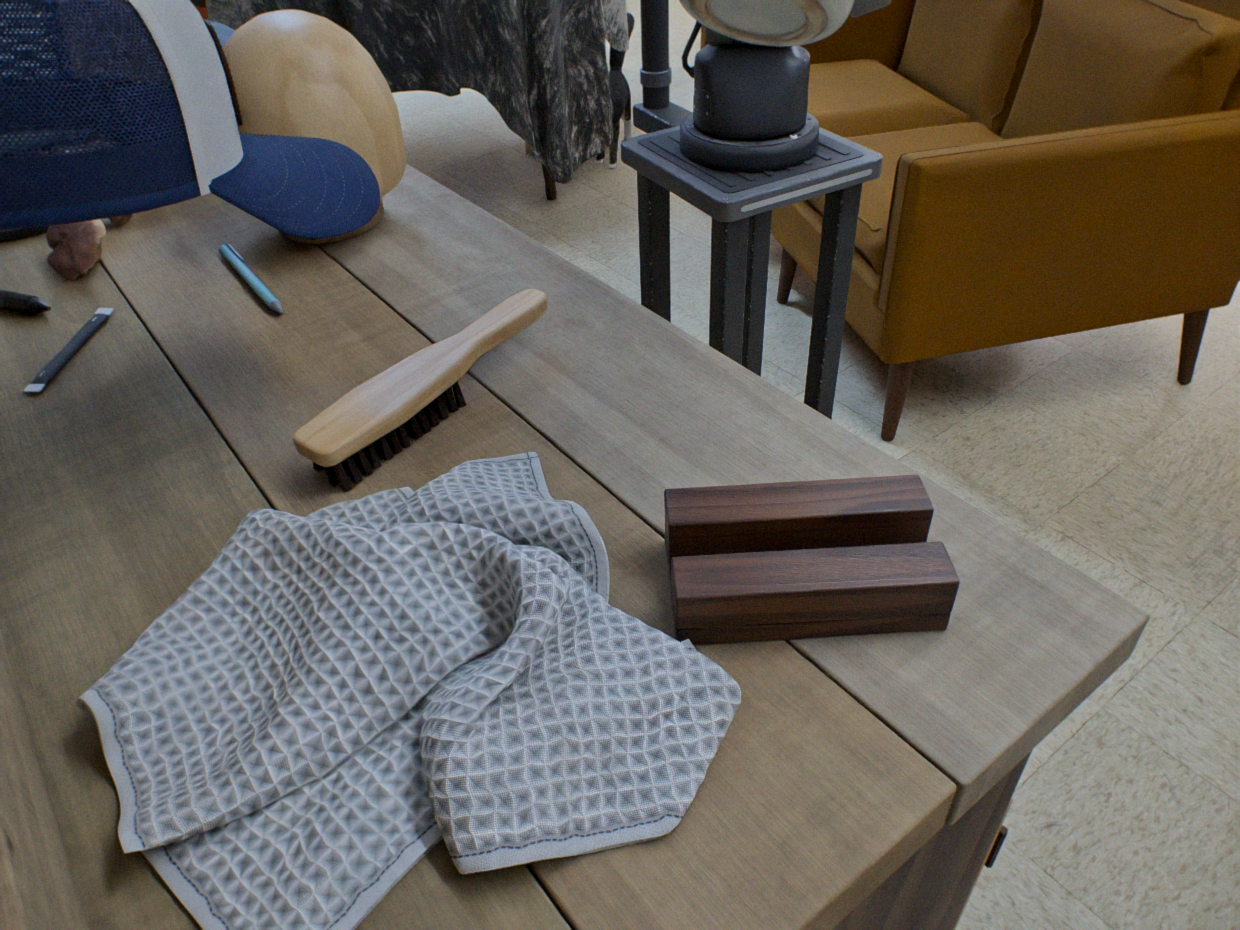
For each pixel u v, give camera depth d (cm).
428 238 78.9
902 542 45.5
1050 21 203.5
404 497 51.1
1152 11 180.9
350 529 44.5
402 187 87.9
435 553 43.5
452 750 35.8
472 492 47.4
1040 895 121.7
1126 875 123.2
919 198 162.4
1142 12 182.8
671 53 429.8
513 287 71.4
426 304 69.9
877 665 42.0
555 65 260.0
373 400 54.5
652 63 102.3
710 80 82.0
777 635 43.1
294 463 55.5
